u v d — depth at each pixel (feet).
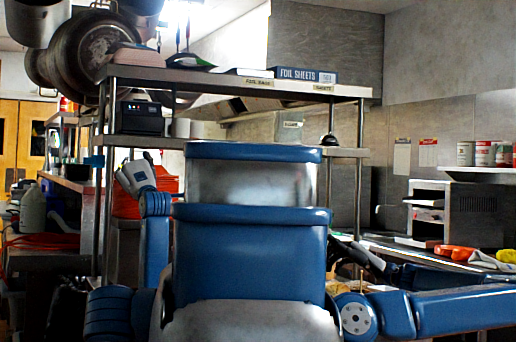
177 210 3.502
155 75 7.405
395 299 4.303
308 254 3.514
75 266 9.652
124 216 7.492
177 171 28.573
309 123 21.465
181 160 28.643
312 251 3.524
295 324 3.344
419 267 5.879
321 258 3.558
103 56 8.870
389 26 17.294
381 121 17.409
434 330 4.319
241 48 17.995
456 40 14.699
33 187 12.333
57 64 8.981
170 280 3.878
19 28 9.688
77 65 8.729
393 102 16.945
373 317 4.224
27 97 26.410
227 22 19.379
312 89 8.091
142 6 10.927
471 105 14.103
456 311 4.373
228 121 27.619
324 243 3.580
